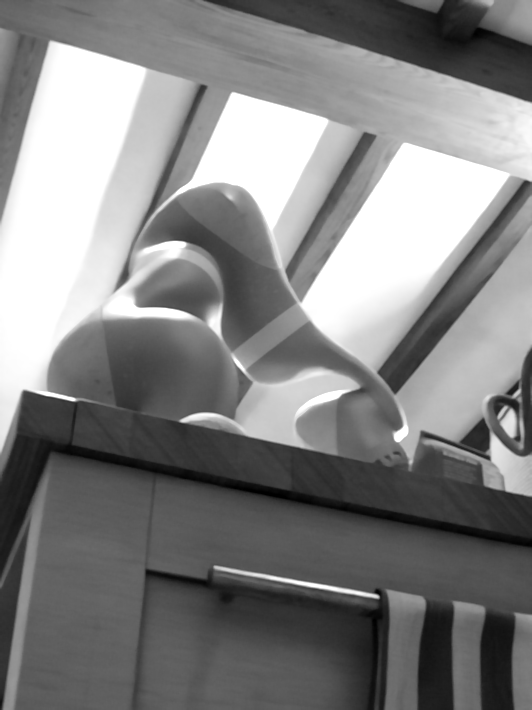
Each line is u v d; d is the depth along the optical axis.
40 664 0.790
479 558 0.958
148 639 0.835
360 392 1.874
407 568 0.930
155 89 3.000
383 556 0.928
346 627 0.892
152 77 2.967
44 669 0.789
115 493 0.880
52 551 0.838
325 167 3.207
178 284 1.645
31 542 0.874
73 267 3.595
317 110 2.749
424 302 3.667
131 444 0.892
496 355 3.878
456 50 2.709
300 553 0.905
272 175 3.240
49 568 0.830
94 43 2.608
